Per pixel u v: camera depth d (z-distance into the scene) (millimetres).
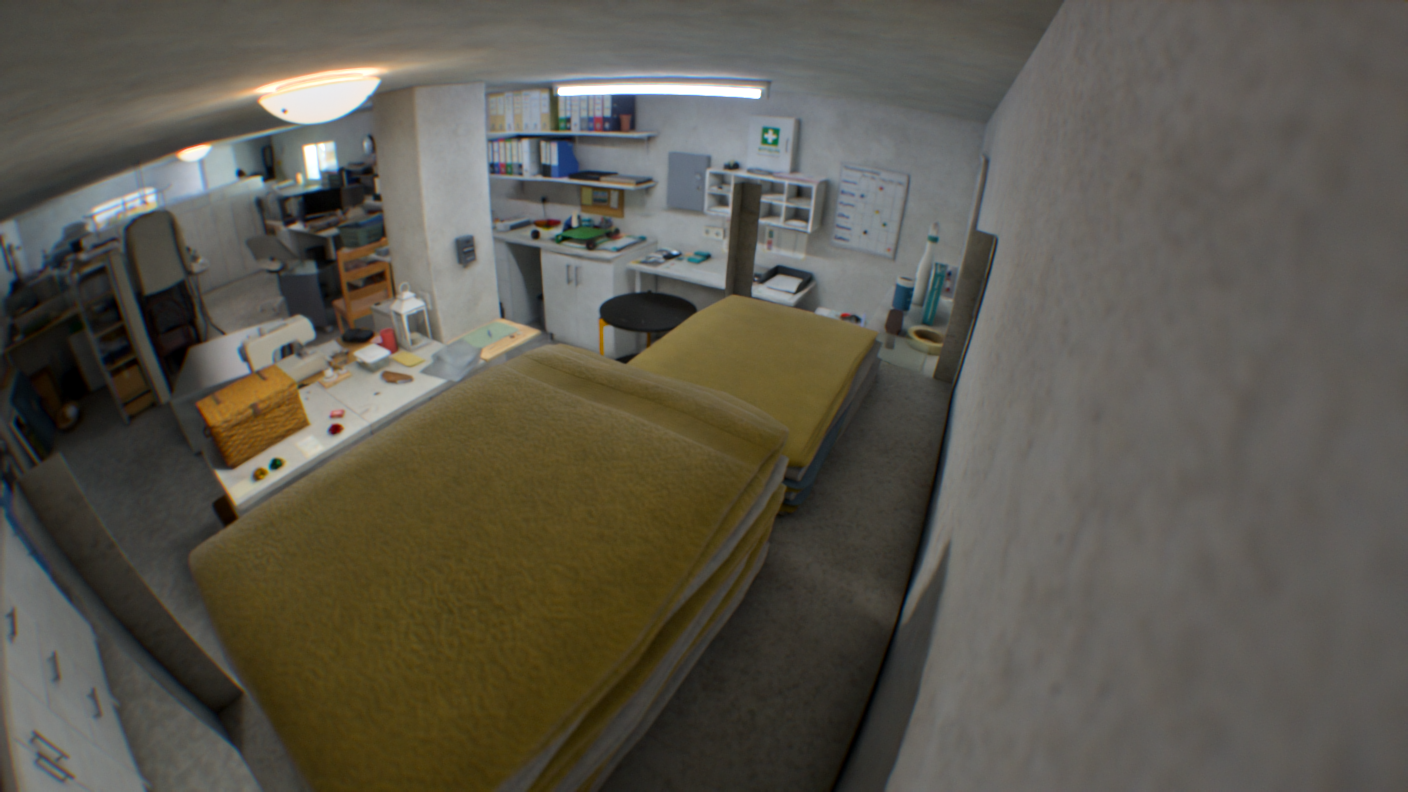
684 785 272
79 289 2260
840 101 2791
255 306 4987
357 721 160
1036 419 193
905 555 447
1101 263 145
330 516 256
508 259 4095
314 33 451
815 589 416
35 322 2518
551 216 4389
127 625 189
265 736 249
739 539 312
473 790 147
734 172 3146
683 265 3583
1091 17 171
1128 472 91
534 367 422
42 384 2677
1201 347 68
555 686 190
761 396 553
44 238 4257
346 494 273
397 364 2148
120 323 2660
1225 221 62
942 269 1256
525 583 234
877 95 1946
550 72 1773
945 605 242
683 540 264
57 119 319
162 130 997
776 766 283
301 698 161
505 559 246
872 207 2997
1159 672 51
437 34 641
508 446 326
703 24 666
